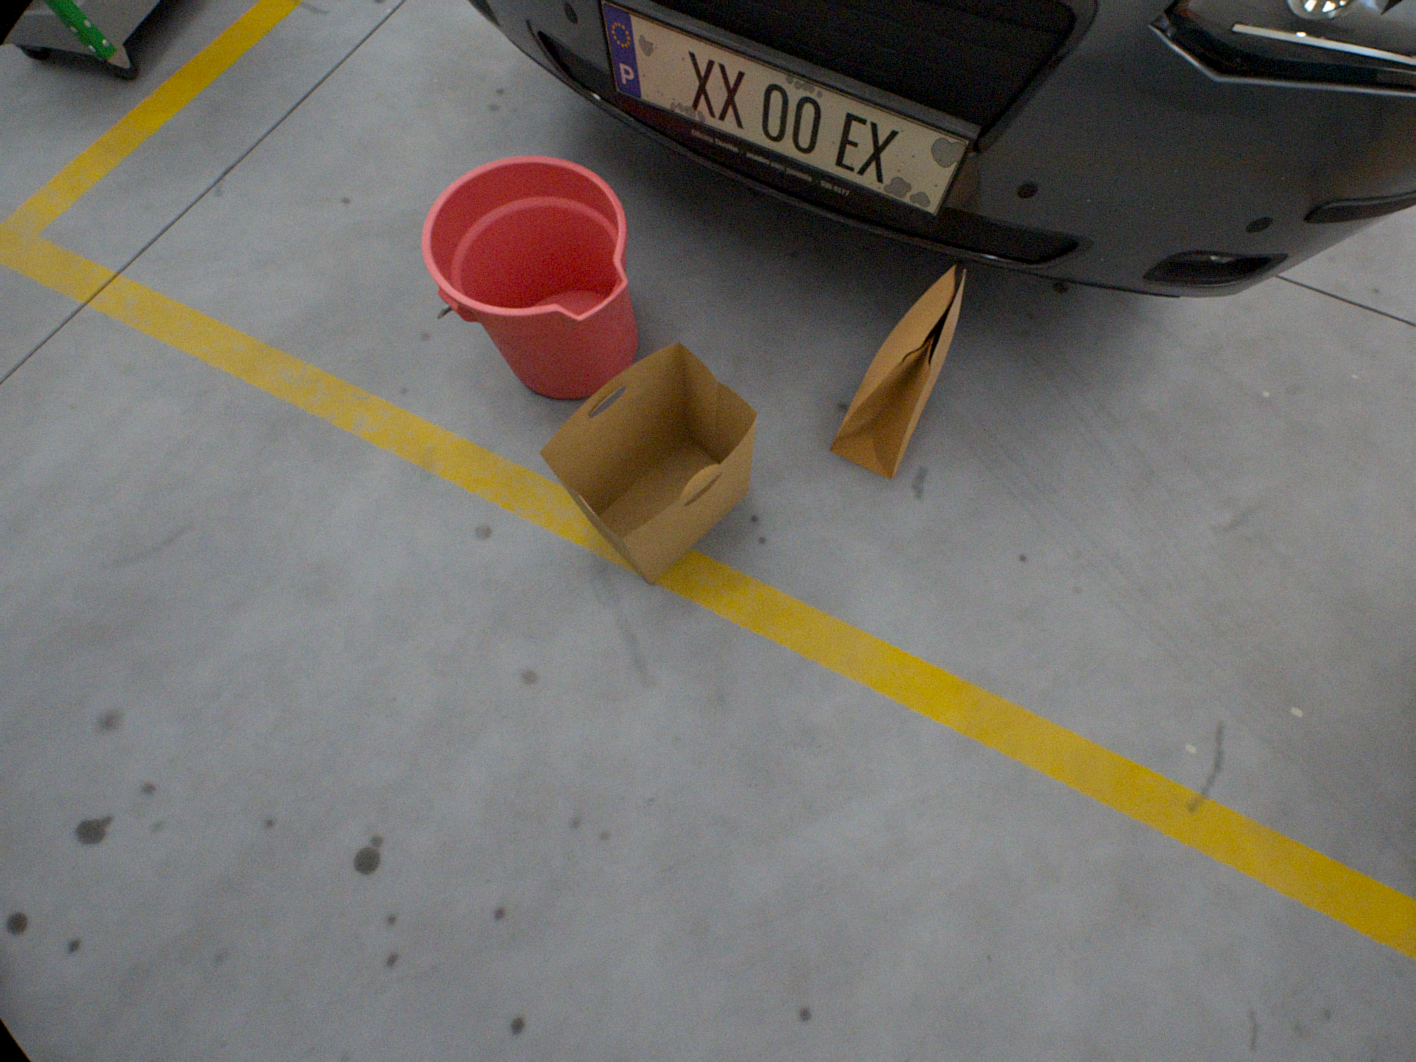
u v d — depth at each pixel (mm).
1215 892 883
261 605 959
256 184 1228
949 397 1133
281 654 936
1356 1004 847
